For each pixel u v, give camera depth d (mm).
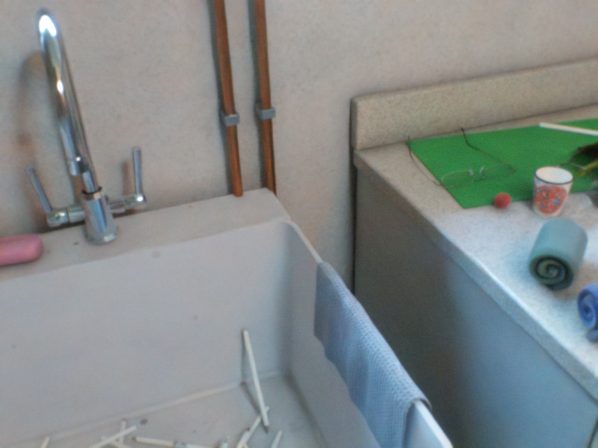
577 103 1176
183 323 973
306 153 1059
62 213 877
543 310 682
